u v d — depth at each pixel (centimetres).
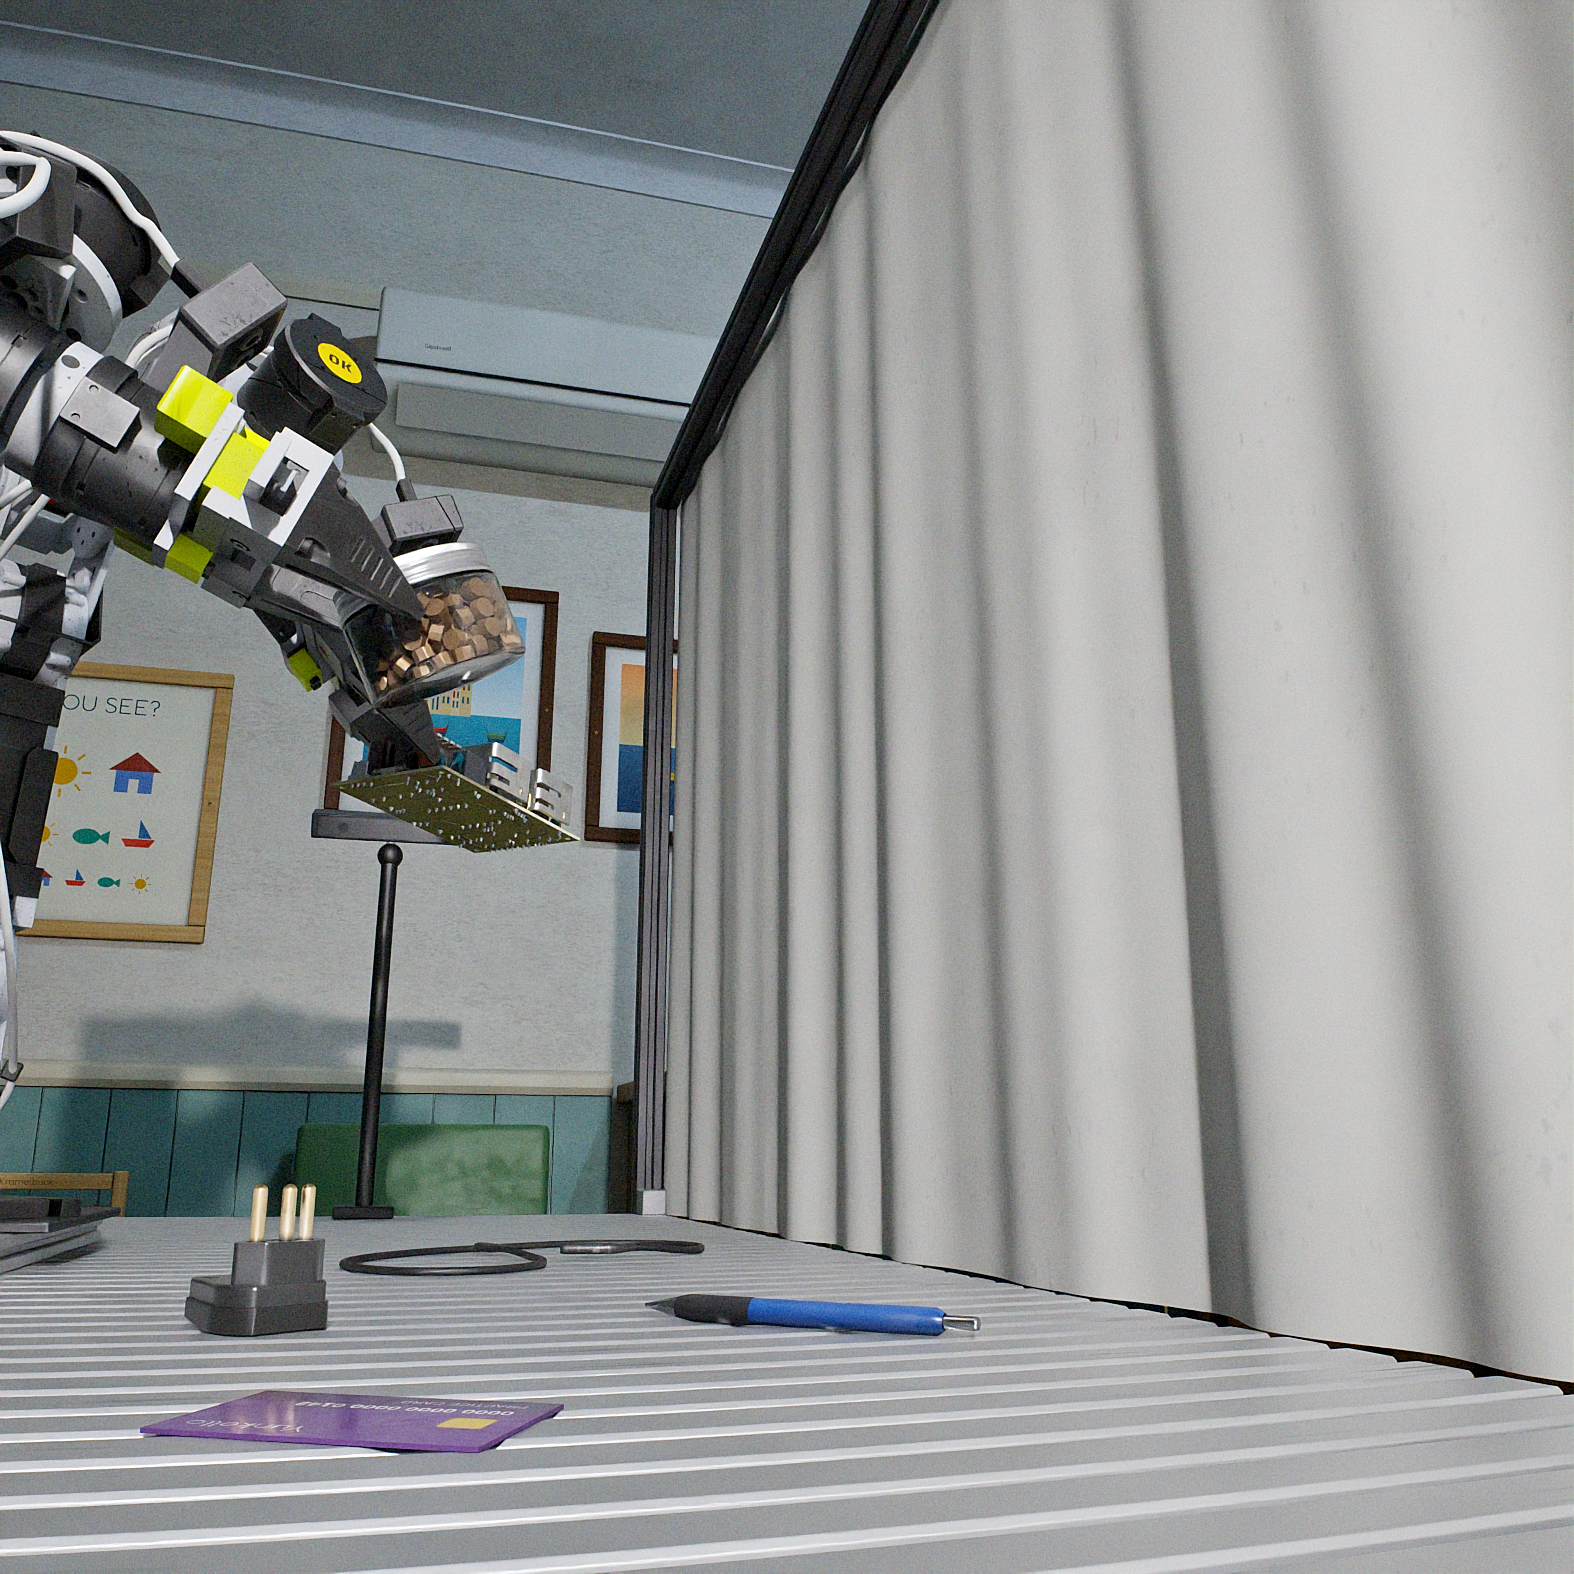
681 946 149.0
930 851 83.0
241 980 239.2
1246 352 54.7
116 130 276.0
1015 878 70.3
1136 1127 59.1
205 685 249.5
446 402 261.6
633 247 303.9
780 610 122.2
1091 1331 48.6
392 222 288.4
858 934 94.2
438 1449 29.0
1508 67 42.9
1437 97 45.7
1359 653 47.4
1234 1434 30.3
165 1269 73.5
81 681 244.2
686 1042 144.6
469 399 262.2
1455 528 42.9
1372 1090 45.0
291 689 255.6
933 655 85.3
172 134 279.3
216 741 247.3
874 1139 88.9
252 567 58.6
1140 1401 35.0
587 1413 33.8
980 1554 21.4
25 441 49.4
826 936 102.9
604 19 269.4
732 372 138.5
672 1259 82.5
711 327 304.0
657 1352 43.9
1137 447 64.1
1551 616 39.8
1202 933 55.8
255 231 278.8
